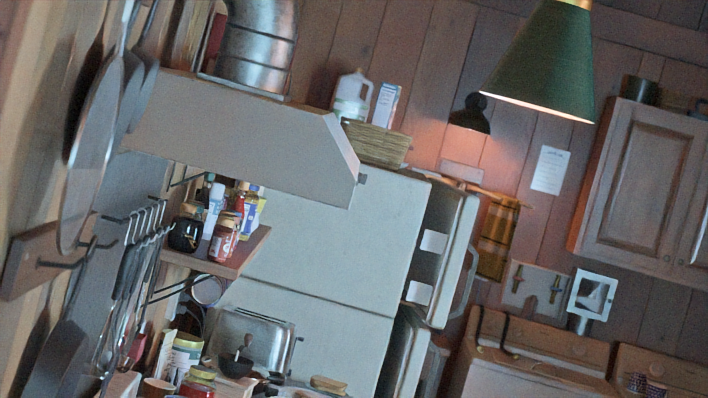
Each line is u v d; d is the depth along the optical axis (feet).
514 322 24.445
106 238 10.134
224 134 9.156
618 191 24.031
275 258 17.228
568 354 24.275
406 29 25.056
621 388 23.693
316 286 17.228
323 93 25.136
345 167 9.143
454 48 25.046
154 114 9.162
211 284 14.322
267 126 9.146
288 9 10.423
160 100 9.158
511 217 24.025
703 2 24.902
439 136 25.112
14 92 6.195
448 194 17.904
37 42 6.360
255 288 17.248
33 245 7.386
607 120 24.420
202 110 9.153
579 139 25.050
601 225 24.078
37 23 6.265
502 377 22.598
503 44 25.021
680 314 25.122
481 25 25.018
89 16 7.616
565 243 25.127
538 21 11.274
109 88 7.772
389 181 17.156
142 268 10.838
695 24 24.920
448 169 25.073
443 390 25.283
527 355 24.204
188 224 12.575
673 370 24.347
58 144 7.726
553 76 11.098
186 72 11.351
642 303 25.131
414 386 17.264
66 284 9.152
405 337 17.632
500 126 25.077
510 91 11.130
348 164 9.184
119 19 8.490
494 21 25.009
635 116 23.961
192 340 14.592
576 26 11.227
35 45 6.338
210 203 13.947
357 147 17.450
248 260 13.712
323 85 25.130
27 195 7.321
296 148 9.147
